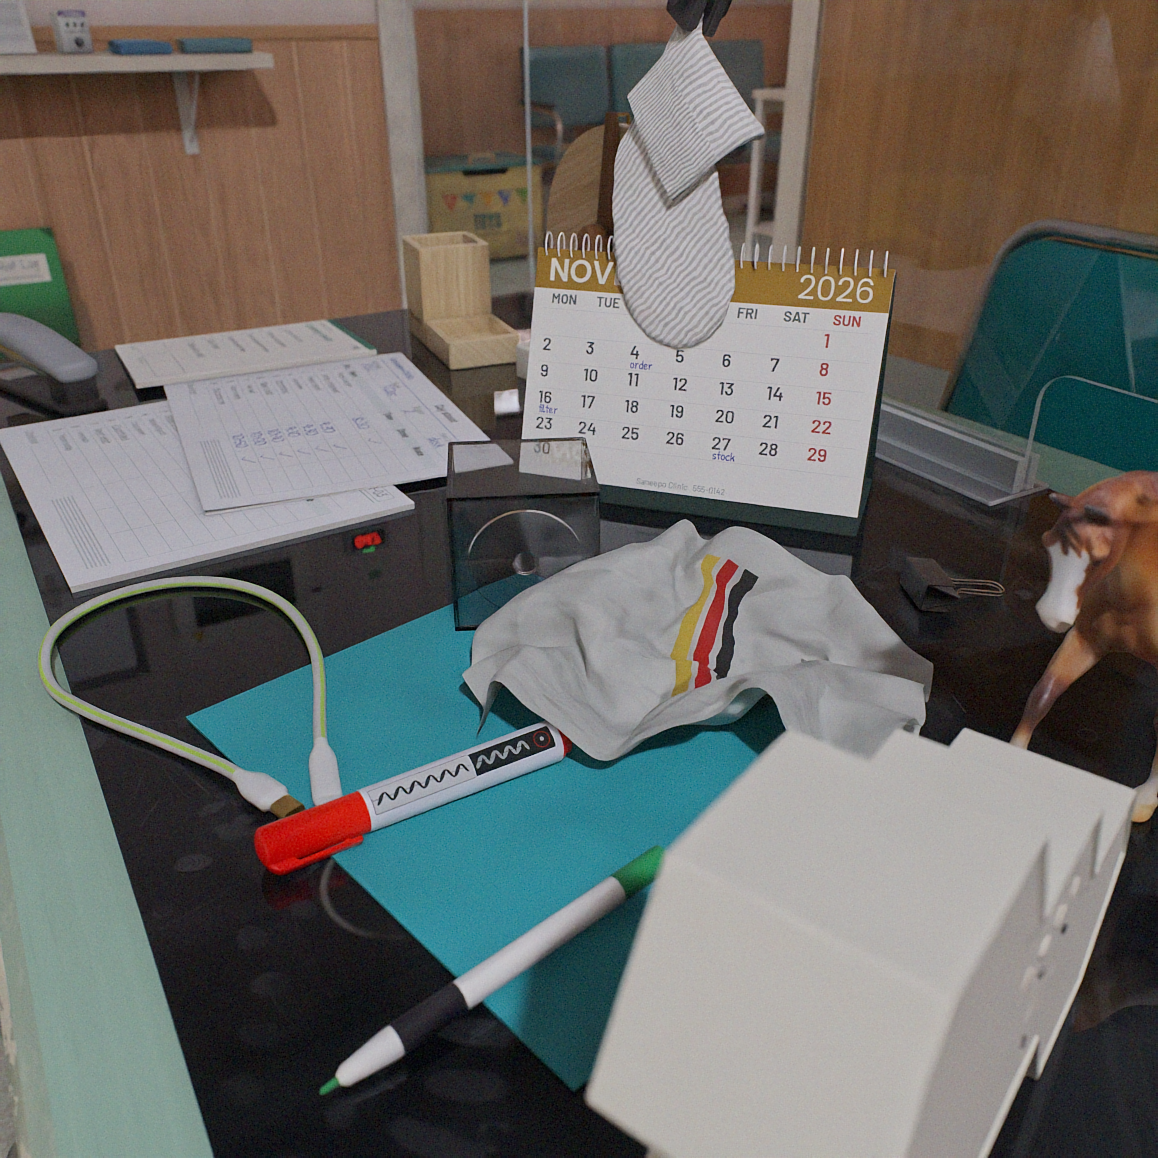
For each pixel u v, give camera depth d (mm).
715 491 680
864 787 205
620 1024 191
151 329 2120
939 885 183
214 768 456
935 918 176
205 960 373
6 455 789
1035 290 1176
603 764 463
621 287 675
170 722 496
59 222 1969
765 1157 174
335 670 530
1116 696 509
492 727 487
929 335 2605
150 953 386
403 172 2241
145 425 834
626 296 673
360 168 2199
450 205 4660
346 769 461
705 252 647
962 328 2526
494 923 384
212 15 1969
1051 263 1164
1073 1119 319
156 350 1004
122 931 396
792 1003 175
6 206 1919
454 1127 317
